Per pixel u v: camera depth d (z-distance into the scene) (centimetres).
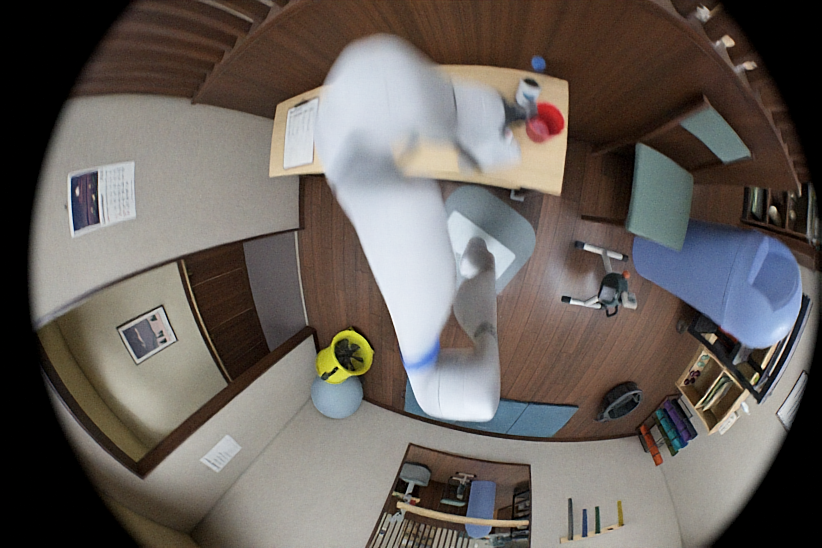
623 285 69.6
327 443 134.8
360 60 6.4
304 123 63.4
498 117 17.9
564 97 39.0
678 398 85.8
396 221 11.6
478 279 41.3
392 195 11.3
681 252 46.3
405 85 7.7
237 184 82.1
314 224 144.6
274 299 193.9
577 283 104.7
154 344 73.8
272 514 52.4
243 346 196.8
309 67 45.9
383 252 12.7
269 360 130.0
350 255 143.2
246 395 99.1
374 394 192.3
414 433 163.5
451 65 49.1
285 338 213.1
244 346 198.5
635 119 38.5
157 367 72.3
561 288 108.7
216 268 154.4
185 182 50.0
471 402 18.8
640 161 43.0
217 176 67.6
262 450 102.0
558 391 130.8
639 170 44.4
